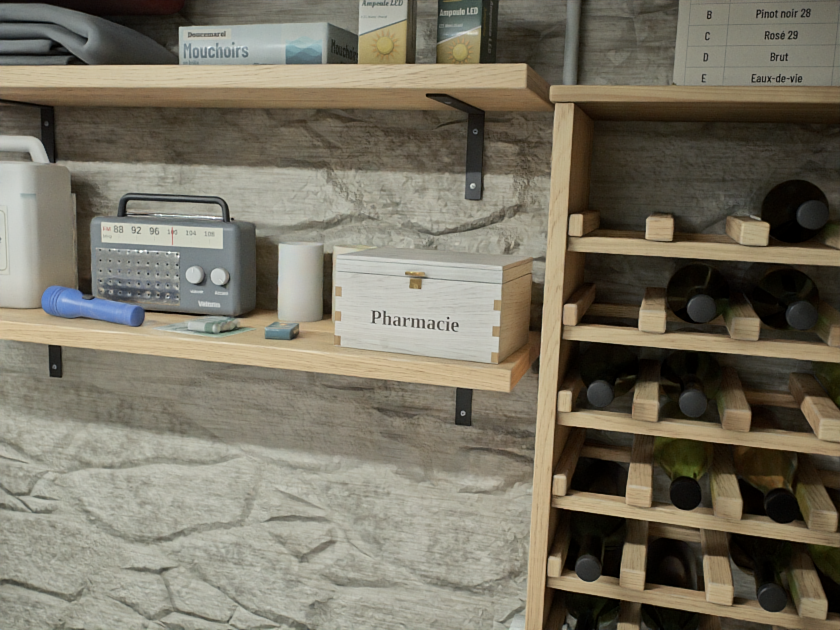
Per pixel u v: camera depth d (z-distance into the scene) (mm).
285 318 1250
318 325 1225
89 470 1513
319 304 1261
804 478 1022
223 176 1357
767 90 867
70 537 1546
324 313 1339
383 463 1346
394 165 1273
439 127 1245
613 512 995
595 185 1192
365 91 1011
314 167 1310
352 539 1380
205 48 1111
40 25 1127
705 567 1018
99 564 1536
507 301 1018
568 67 1158
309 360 1046
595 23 1162
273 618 1445
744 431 933
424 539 1343
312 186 1315
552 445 993
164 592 1503
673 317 1146
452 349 1018
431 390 1305
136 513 1497
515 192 1226
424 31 1232
